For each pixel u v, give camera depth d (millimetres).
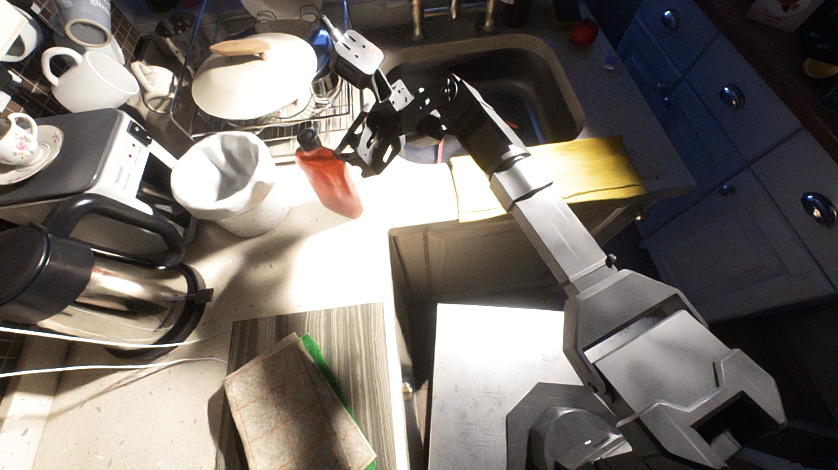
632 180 650
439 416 581
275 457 446
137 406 519
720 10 944
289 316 567
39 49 597
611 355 234
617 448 366
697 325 237
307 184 695
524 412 569
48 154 474
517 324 644
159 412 514
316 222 652
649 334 239
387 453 470
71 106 537
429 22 921
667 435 196
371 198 670
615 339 622
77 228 525
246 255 628
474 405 586
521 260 1017
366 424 488
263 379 493
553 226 278
